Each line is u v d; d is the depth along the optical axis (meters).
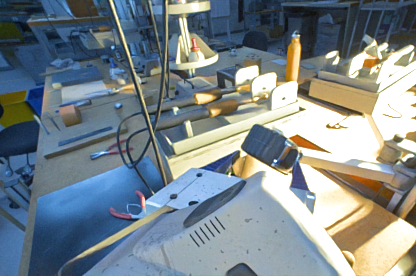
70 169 0.770
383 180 0.483
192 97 0.539
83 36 1.582
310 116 0.978
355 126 0.892
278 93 0.512
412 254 1.204
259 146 0.290
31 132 1.603
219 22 6.759
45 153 0.823
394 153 0.526
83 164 0.789
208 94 0.553
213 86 1.046
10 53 6.179
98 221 0.550
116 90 1.316
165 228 0.099
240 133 0.487
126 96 1.291
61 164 0.796
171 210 0.124
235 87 0.595
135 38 1.668
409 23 4.946
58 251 0.492
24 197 0.685
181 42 1.247
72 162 0.802
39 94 2.305
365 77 0.724
